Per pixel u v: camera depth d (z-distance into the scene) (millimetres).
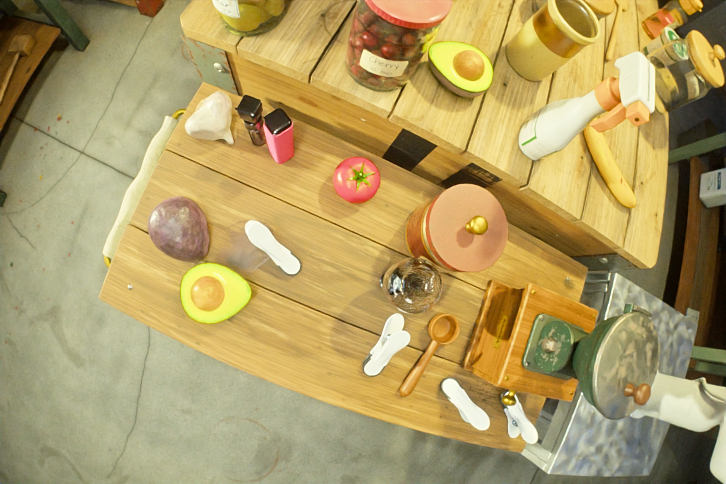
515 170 409
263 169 427
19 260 948
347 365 427
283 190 430
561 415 564
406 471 1193
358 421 1177
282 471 1101
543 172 418
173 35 1153
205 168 412
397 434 1201
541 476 1313
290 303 420
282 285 420
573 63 456
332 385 420
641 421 575
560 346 333
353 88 375
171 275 392
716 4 1427
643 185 465
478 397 459
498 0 437
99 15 1081
